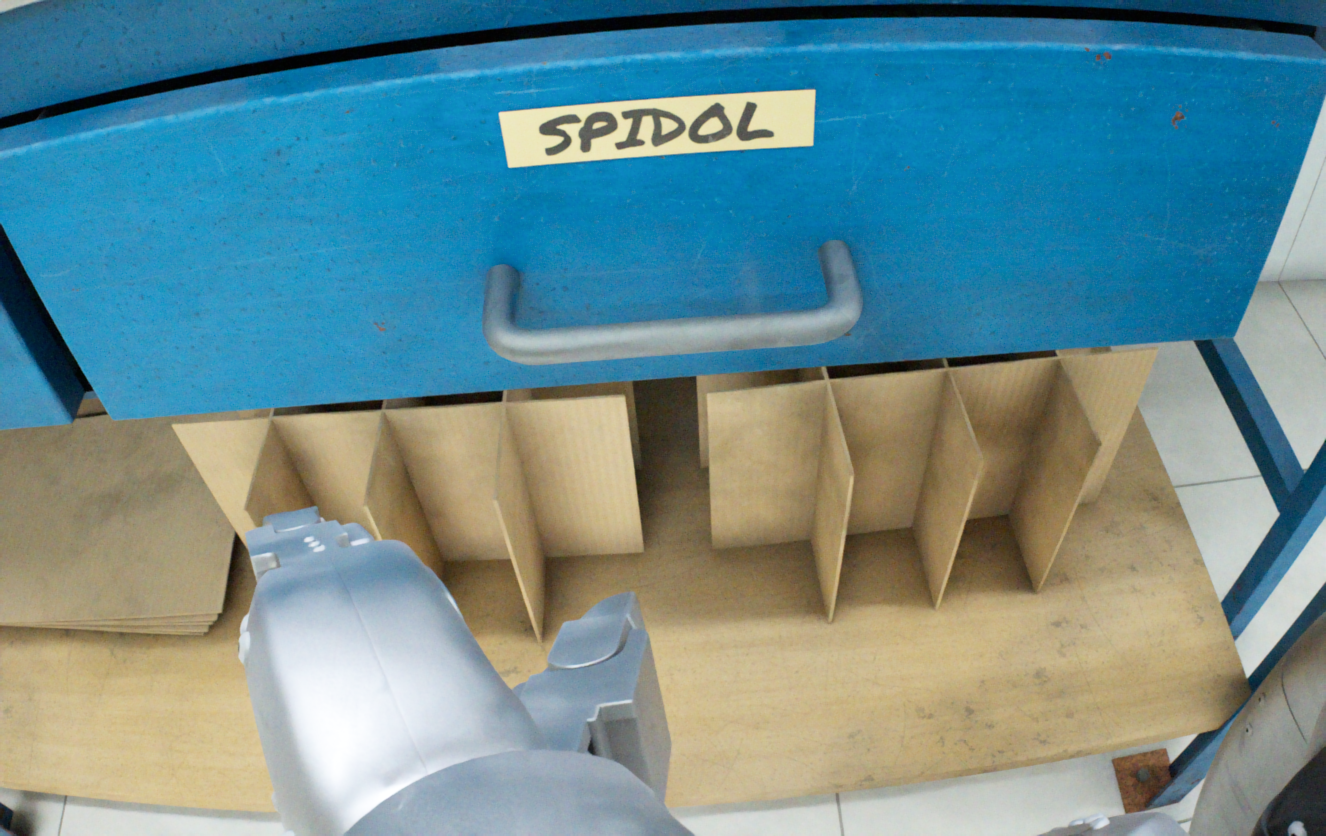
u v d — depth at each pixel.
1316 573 0.989
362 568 0.166
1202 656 0.732
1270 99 0.261
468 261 0.297
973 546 0.826
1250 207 0.293
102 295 0.296
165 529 0.861
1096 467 0.808
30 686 0.761
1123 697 0.717
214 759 0.719
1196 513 1.063
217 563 0.834
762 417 0.721
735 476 0.769
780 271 0.307
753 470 0.765
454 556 0.840
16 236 0.274
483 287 0.305
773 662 0.765
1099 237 0.301
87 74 0.253
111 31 0.244
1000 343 0.335
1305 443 1.119
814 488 0.789
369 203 0.279
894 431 0.746
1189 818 0.821
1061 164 0.280
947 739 0.709
